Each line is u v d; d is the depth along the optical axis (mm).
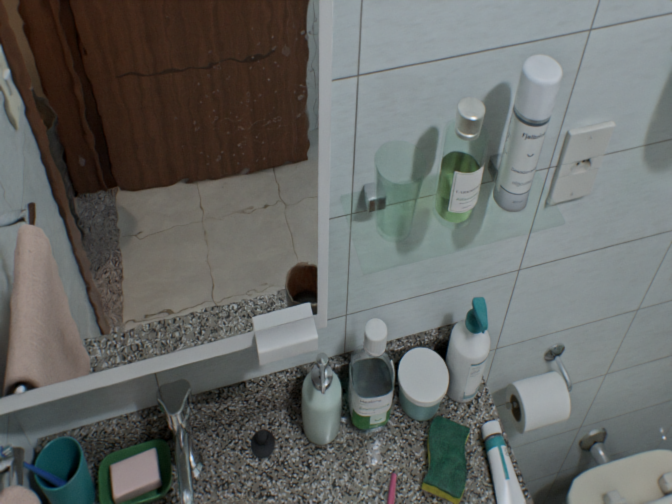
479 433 1173
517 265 1161
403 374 1155
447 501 1103
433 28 801
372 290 1088
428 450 1134
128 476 1085
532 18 835
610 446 1811
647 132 1036
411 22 787
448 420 1157
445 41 818
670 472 1580
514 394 1325
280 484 1114
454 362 1145
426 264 1086
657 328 1456
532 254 1153
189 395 1004
